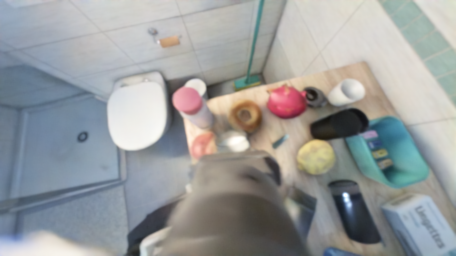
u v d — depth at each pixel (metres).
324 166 0.322
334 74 0.461
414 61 0.363
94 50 0.769
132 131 0.858
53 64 0.782
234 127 0.388
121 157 1.211
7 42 0.628
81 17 0.613
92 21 0.639
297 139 0.405
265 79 1.425
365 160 0.345
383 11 0.397
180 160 1.250
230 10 0.761
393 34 0.389
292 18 0.783
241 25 0.869
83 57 0.790
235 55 1.114
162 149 1.275
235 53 1.092
